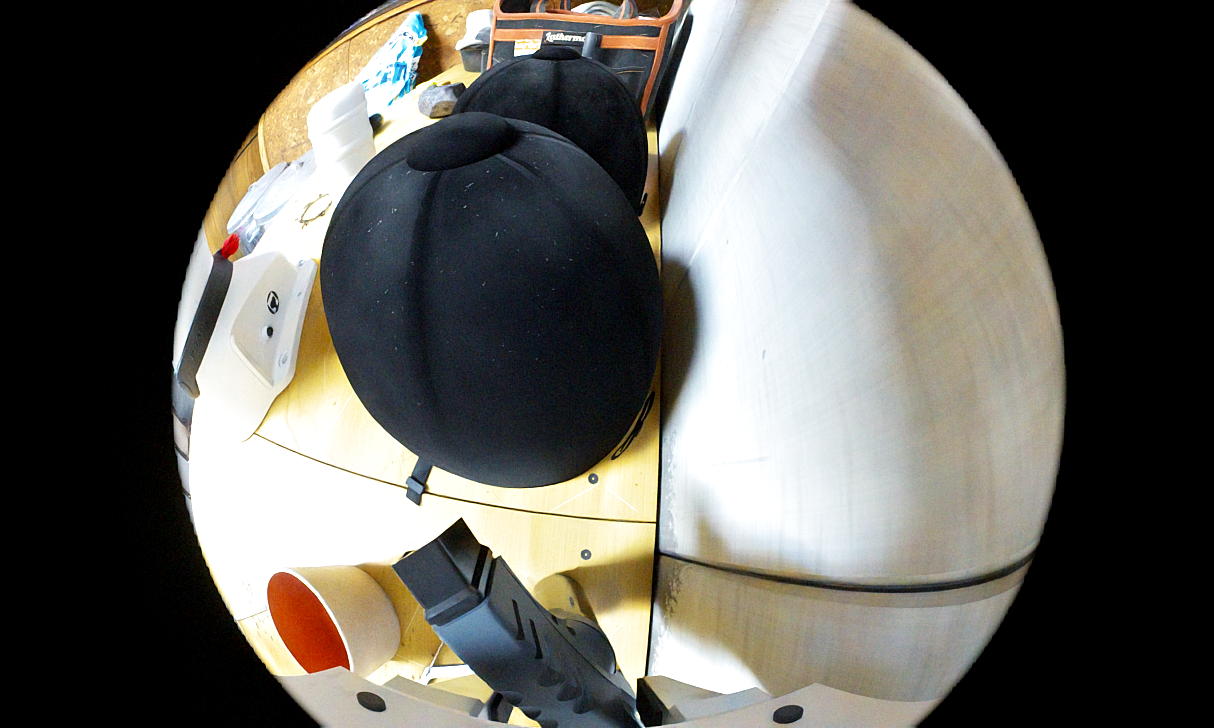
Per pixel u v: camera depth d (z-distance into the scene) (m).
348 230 0.084
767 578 0.104
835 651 0.055
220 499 0.117
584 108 0.191
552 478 0.190
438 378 0.102
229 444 0.146
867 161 0.064
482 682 0.063
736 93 0.155
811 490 0.087
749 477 0.125
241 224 0.506
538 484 0.199
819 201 0.091
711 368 0.179
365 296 0.088
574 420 0.137
